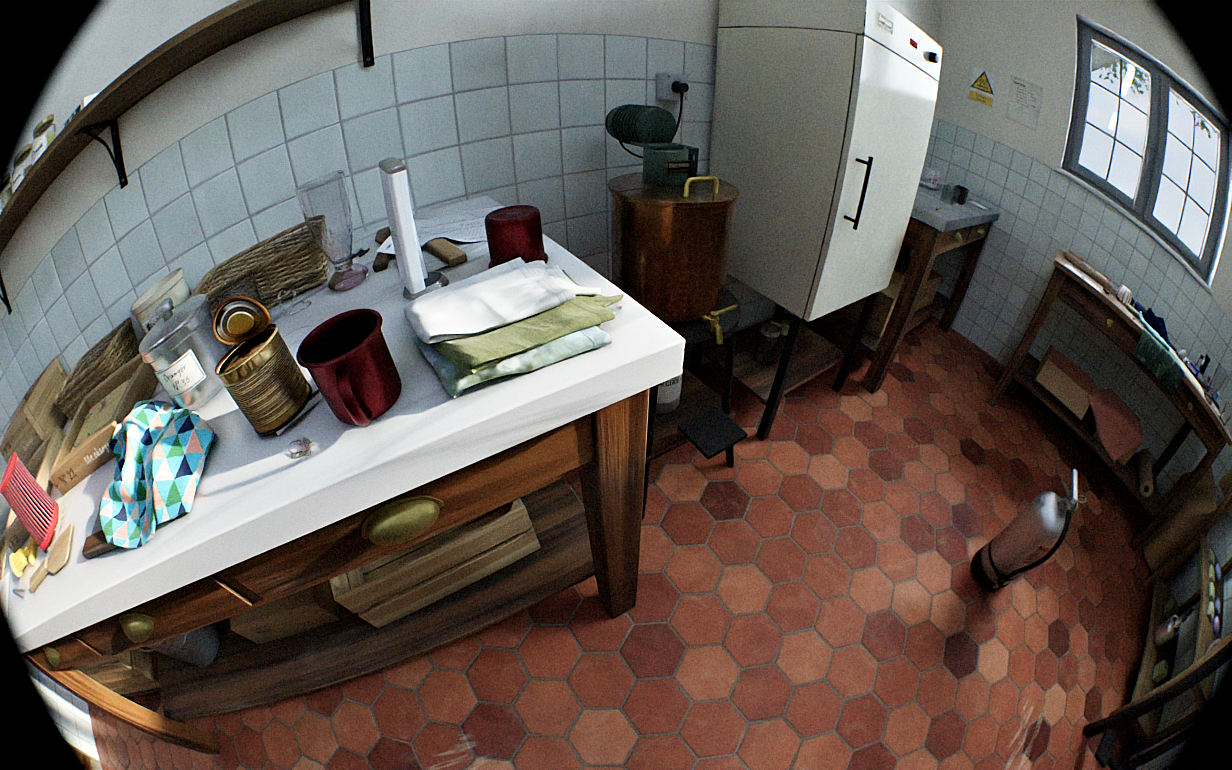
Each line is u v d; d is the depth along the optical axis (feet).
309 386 1.161
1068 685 1.810
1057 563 3.062
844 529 3.941
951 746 1.947
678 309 2.938
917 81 2.370
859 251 3.424
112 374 1.077
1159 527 2.246
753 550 3.833
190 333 0.992
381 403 1.094
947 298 6.799
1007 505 3.886
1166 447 2.656
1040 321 4.057
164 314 0.925
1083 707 1.455
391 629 2.539
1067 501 2.250
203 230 1.673
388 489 1.061
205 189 1.524
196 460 0.855
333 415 1.118
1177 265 1.811
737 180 3.608
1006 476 4.240
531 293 1.429
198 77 0.970
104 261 1.059
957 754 1.855
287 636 2.277
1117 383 3.755
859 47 1.912
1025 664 2.289
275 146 1.736
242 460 0.951
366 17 1.441
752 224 3.708
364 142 2.139
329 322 1.066
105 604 0.419
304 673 2.079
